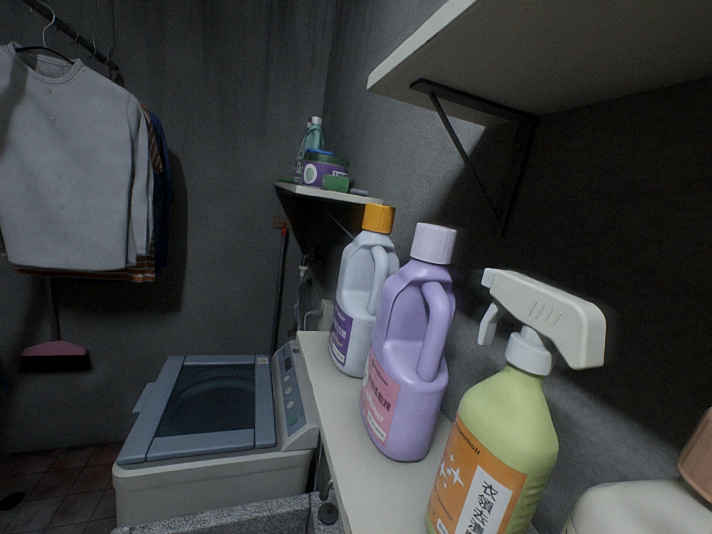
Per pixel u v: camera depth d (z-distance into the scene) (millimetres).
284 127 1561
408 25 687
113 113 946
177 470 827
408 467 358
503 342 372
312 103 1565
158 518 861
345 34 1235
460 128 482
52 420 1670
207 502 894
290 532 804
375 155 824
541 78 255
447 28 208
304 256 1252
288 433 946
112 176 989
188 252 1609
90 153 951
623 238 260
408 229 621
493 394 233
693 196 222
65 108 902
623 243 260
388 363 355
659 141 243
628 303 254
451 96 317
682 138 231
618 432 255
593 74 237
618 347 258
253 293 1783
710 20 163
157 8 1285
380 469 348
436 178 537
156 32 1306
